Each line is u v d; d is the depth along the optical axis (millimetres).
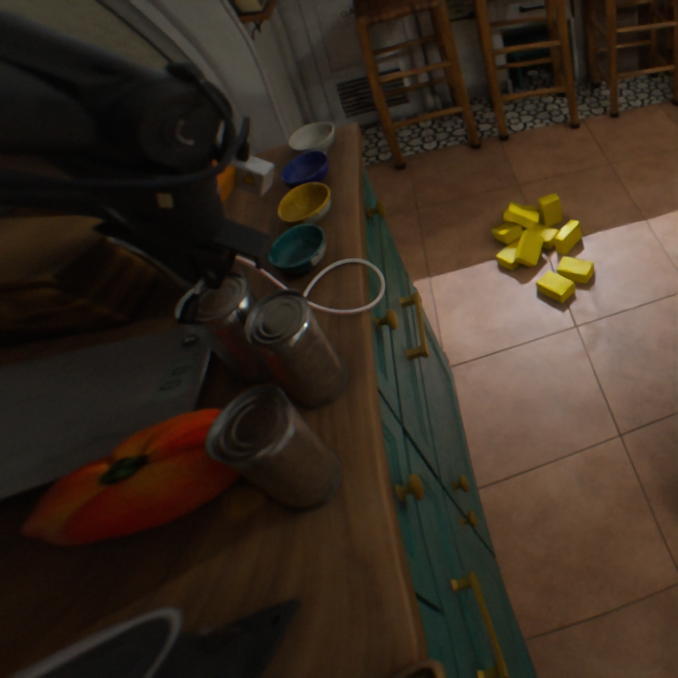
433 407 1033
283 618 409
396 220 2106
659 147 2502
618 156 2444
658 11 2849
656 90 2885
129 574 448
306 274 699
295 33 2147
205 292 525
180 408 526
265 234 444
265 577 432
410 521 599
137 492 432
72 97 296
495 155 2431
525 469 1417
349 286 686
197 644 370
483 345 1695
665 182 2314
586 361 1661
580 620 1154
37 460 503
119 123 305
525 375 1622
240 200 812
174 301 655
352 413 557
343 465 513
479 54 2620
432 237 2041
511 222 2110
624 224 2116
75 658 304
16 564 468
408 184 2270
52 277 574
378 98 2104
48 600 448
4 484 493
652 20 2761
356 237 752
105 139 310
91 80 297
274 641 401
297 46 2188
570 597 1193
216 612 422
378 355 749
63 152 299
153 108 307
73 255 597
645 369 1644
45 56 297
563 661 1081
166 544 458
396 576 439
